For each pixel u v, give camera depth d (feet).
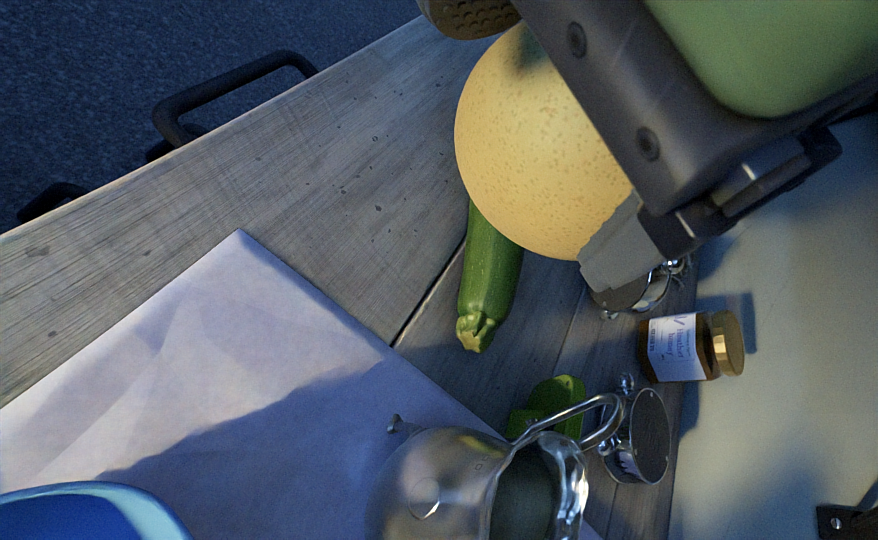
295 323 0.671
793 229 2.262
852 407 1.507
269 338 0.639
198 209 0.606
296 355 0.663
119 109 2.831
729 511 1.453
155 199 0.574
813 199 2.355
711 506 1.490
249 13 3.581
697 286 2.293
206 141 0.631
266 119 0.702
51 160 2.570
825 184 2.396
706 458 1.615
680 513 1.520
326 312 0.711
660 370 1.520
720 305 2.123
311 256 0.712
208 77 3.247
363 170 0.823
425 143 0.963
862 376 1.566
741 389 1.749
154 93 2.982
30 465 0.463
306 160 0.739
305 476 0.641
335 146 0.787
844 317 1.765
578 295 1.338
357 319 0.753
